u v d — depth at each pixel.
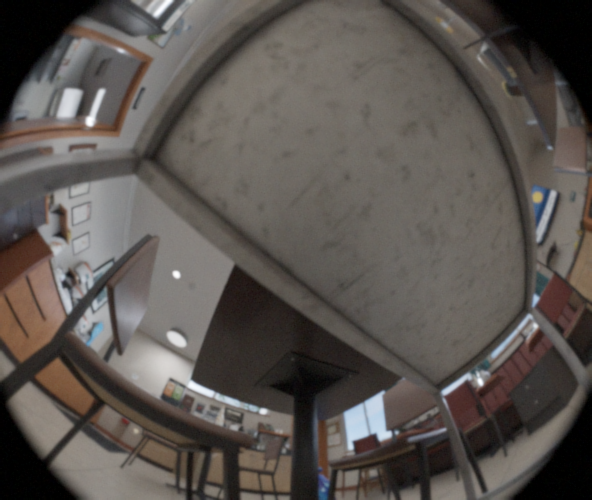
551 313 0.445
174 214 2.281
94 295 0.246
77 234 1.316
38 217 0.507
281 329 0.467
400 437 1.289
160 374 2.847
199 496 0.537
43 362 0.070
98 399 0.248
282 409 0.718
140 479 0.377
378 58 0.133
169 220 2.318
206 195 0.217
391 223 0.226
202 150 0.193
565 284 0.367
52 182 0.061
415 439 0.312
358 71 0.145
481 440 0.707
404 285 0.266
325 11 0.100
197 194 0.217
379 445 1.217
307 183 0.210
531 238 0.189
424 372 0.389
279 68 0.149
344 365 0.536
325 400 0.660
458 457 0.189
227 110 0.172
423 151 0.182
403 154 0.187
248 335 0.483
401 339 0.321
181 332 3.208
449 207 0.210
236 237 0.223
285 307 0.434
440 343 0.334
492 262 0.242
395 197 0.211
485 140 0.156
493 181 0.182
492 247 0.230
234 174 0.206
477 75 0.093
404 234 0.231
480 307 0.290
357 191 0.211
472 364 0.379
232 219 0.231
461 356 0.372
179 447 0.276
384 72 0.142
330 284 0.267
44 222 0.589
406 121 0.168
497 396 1.029
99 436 0.750
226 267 2.607
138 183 2.069
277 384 0.590
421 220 0.221
